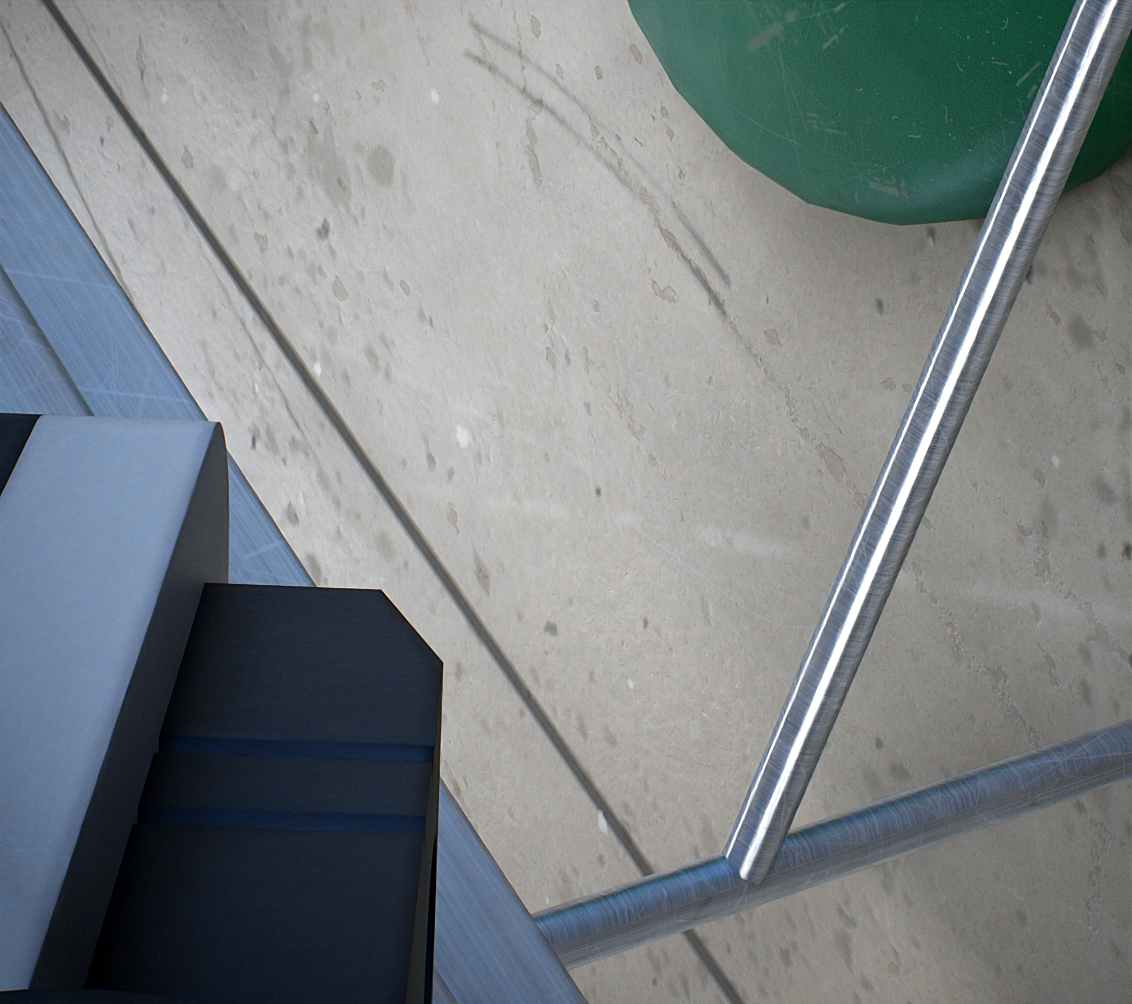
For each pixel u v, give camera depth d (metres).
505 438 1.568
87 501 0.090
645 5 1.337
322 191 1.692
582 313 1.506
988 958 1.308
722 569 1.433
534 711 1.568
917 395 0.929
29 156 0.371
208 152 1.790
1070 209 1.232
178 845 0.080
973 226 1.278
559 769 1.554
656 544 1.473
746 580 1.419
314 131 1.693
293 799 0.083
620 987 1.527
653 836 1.494
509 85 1.539
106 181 1.895
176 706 0.088
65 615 0.083
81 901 0.072
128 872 0.079
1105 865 1.247
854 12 1.201
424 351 1.622
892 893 1.355
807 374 1.372
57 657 0.080
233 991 0.074
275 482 1.759
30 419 0.096
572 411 1.519
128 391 0.343
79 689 0.079
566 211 1.509
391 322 1.646
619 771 1.512
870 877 1.366
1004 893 1.297
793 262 1.374
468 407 1.593
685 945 1.481
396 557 1.662
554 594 1.545
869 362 1.338
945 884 1.326
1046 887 1.276
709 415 1.431
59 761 0.075
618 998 1.529
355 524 1.693
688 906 1.006
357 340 1.675
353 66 1.655
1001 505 1.279
